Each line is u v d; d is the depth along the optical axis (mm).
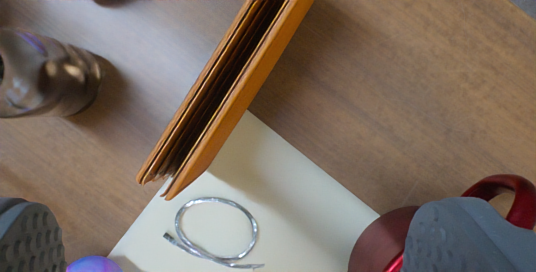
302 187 268
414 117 265
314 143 267
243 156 268
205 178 269
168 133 173
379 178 267
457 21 262
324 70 265
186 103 173
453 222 86
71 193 272
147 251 272
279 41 187
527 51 262
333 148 267
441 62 263
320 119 266
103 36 266
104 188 271
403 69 264
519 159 265
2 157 271
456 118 265
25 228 82
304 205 269
